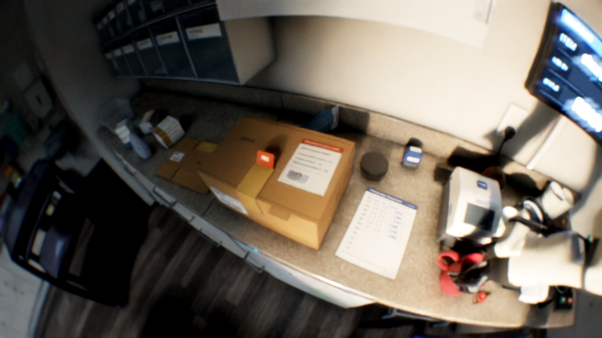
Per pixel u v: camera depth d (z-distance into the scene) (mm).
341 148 456
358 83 597
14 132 639
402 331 937
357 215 517
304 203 379
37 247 816
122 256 1126
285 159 448
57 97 1174
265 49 577
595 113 151
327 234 494
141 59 658
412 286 390
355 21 458
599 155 204
